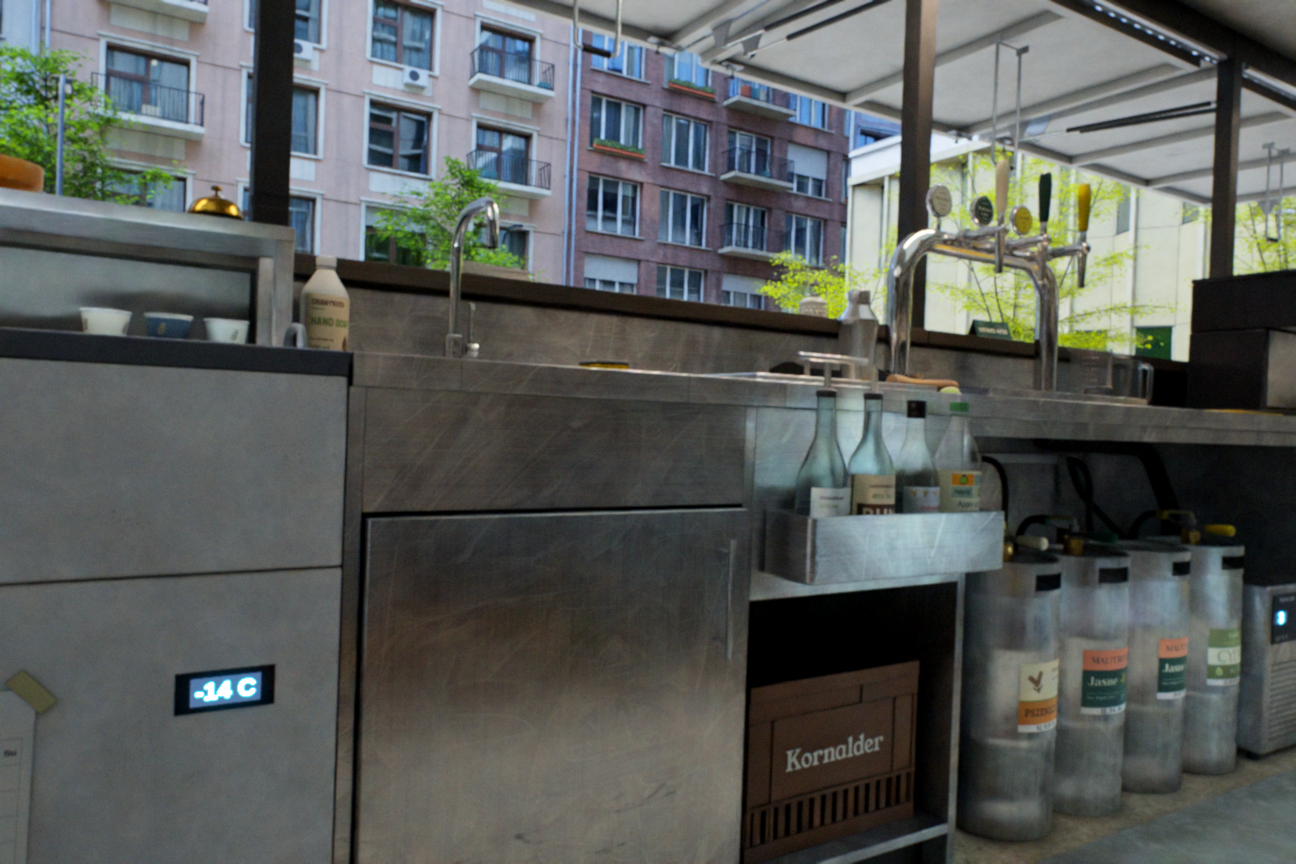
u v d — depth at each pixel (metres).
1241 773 2.243
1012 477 2.606
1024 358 2.655
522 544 1.152
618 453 1.246
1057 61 3.390
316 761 1.026
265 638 0.994
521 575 1.152
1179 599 2.096
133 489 0.923
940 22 3.101
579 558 1.195
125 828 0.928
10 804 0.874
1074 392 2.766
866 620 1.814
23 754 0.878
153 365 0.931
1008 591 1.821
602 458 1.233
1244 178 4.878
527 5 3.032
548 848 1.183
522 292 1.765
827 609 1.911
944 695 1.644
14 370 0.868
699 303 1.988
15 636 0.874
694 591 1.295
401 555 1.070
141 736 0.933
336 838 1.058
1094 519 2.825
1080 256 2.231
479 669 1.125
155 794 0.941
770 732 1.464
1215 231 3.281
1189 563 2.160
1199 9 3.092
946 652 1.643
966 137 4.143
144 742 0.935
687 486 1.308
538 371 1.157
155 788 0.941
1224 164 3.261
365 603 1.051
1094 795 1.956
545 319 1.821
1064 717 1.967
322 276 1.503
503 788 1.147
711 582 1.311
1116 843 1.825
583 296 1.836
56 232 1.335
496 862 1.144
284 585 1.003
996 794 1.828
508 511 1.266
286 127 1.567
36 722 0.885
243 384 0.975
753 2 2.927
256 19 1.563
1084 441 2.564
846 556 1.325
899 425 1.536
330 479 1.026
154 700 0.939
